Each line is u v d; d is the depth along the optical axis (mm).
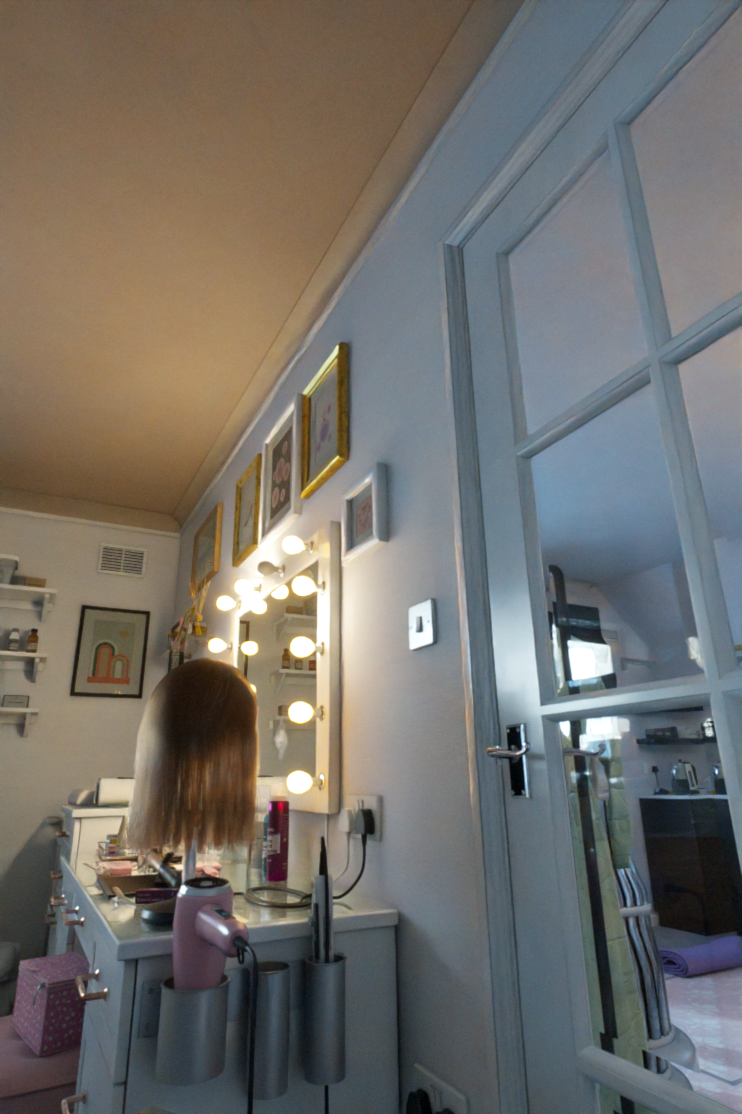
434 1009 1048
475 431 1179
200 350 2267
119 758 3238
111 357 2297
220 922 855
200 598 2761
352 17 1284
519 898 914
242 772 1152
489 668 1041
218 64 1364
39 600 3230
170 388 2483
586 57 1012
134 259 1869
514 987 897
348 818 1343
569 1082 794
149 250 1838
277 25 1296
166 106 1448
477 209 1254
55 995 1351
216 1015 918
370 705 1389
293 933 1078
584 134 1021
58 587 3345
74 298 2015
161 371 2380
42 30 1298
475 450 1168
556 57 1115
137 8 1264
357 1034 1089
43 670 3199
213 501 3084
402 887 1181
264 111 1462
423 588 1261
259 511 2323
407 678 1268
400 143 1532
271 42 1325
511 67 1241
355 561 1540
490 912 937
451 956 1029
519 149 1145
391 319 1569
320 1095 1036
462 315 1266
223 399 2560
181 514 3612
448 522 1214
